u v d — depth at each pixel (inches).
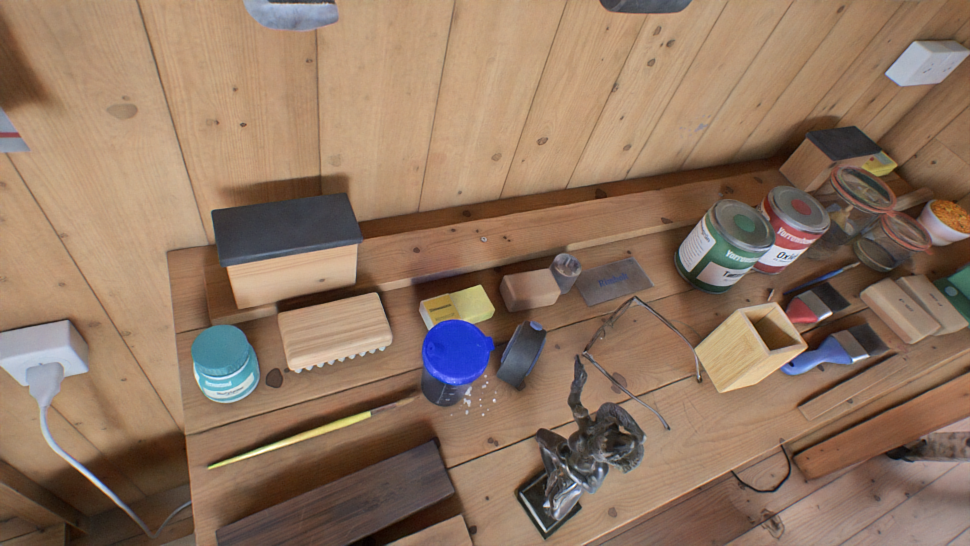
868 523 63.94
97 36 17.60
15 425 32.27
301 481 21.05
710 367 28.82
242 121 22.24
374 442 22.65
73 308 26.70
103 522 46.71
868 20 35.04
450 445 23.32
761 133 41.31
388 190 29.20
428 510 21.46
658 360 28.88
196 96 20.58
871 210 33.12
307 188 26.68
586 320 29.67
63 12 16.69
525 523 22.01
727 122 37.99
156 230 24.93
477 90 26.12
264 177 25.03
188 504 48.85
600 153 34.61
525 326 25.07
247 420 22.01
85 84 18.62
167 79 19.62
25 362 25.70
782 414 28.54
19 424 32.35
